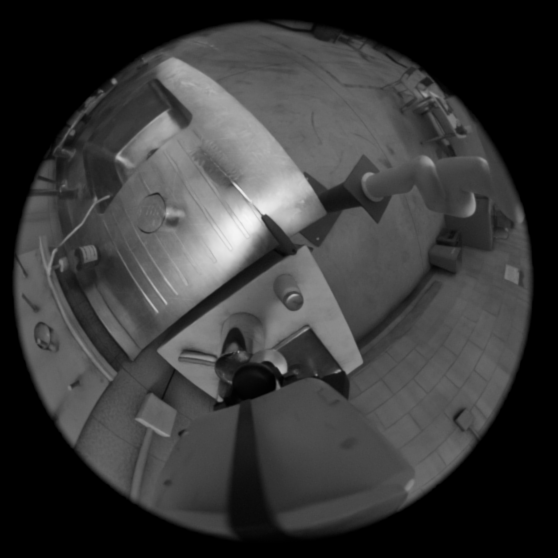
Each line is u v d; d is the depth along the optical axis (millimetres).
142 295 335
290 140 996
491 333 370
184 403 402
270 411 63
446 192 183
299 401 65
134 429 175
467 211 149
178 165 265
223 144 267
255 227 335
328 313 451
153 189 270
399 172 303
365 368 1310
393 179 340
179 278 341
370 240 1330
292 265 398
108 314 312
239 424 51
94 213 239
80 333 162
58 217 142
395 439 533
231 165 287
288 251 343
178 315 366
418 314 1287
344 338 490
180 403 388
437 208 253
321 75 684
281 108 872
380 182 401
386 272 1454
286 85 756
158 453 170
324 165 1091
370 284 1461
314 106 877
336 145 1036
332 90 787
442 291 1202
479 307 633
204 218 314
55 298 122
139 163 397
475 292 756
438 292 1246
